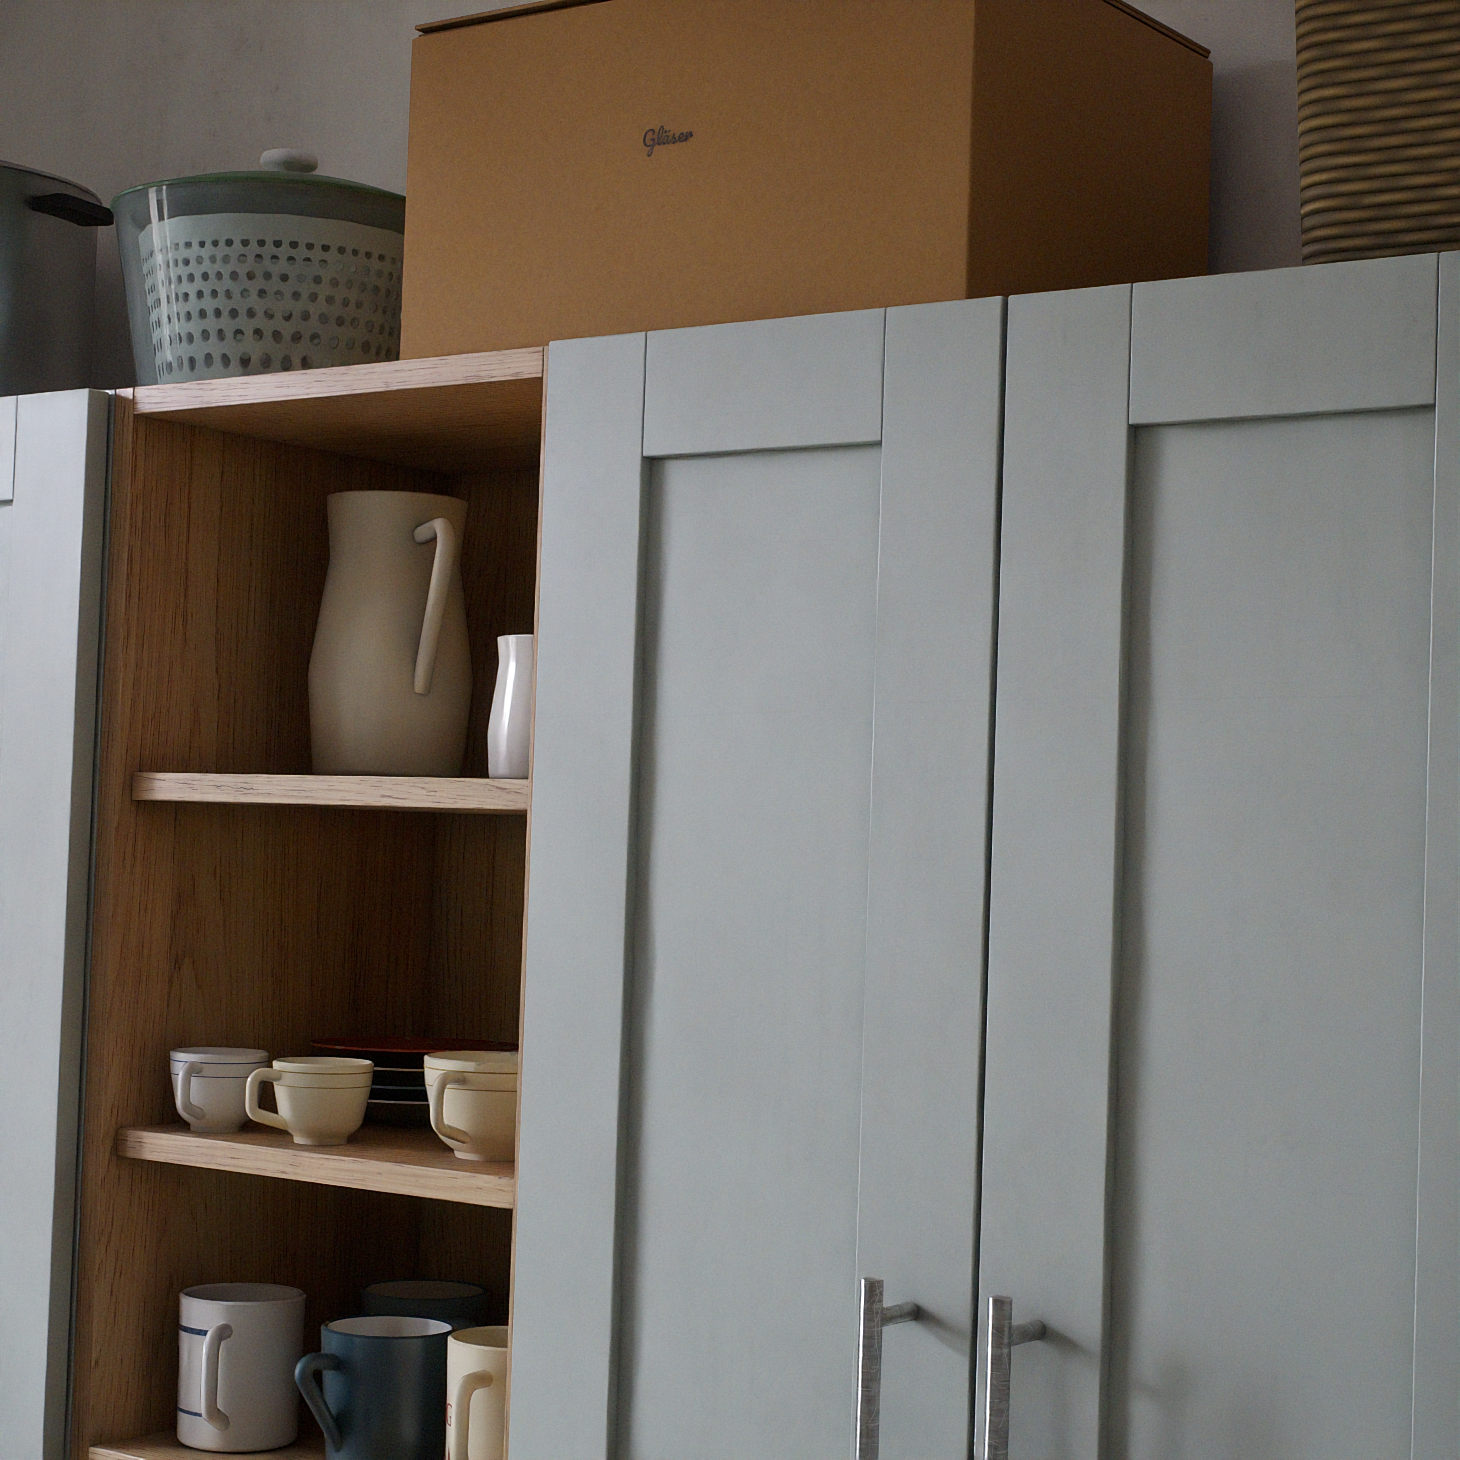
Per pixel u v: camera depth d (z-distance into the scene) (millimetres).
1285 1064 1306
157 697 1829
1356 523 1300
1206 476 1346
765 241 1534
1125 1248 1349
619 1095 1525
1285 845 1312
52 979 1797
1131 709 1363
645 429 1538
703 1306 1493
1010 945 1386
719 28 1560
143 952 1820
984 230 1470
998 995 1389
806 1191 1459
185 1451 1777
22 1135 1806
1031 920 1380
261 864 1906
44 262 2099
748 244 1540
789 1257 1463
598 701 1547
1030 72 1509
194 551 1855
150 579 1823
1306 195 1339
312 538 1945
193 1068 1766
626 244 1591
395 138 2125
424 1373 1719
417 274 1684
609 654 1544
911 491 1434
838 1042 1452
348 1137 1790
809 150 1520
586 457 1561
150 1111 1825
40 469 1830
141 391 1806
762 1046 1480
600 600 1550
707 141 1561
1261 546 1327
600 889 1539
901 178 1484
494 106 1655
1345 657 1299
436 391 1675
